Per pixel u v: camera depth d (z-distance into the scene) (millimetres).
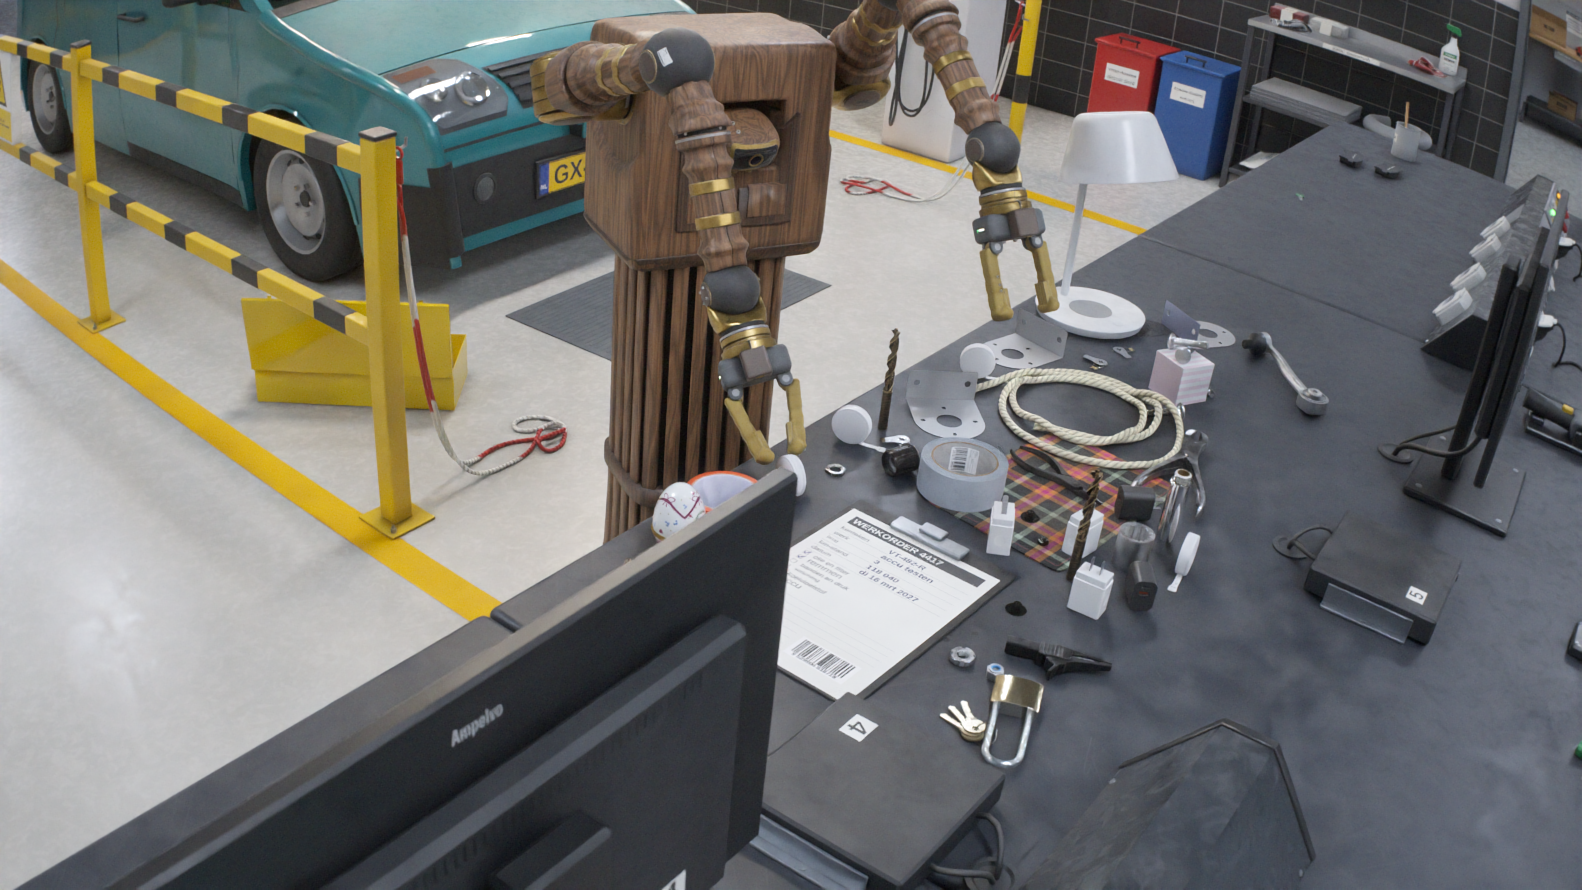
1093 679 1385
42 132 5663
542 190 4371
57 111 5456
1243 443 1873
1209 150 6321
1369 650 1456
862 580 1504
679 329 2110
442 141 3982
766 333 1651
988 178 1682
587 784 706
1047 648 1395
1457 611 1536
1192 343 1945
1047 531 1624
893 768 1191
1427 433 1873
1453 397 2097
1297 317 2319
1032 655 1401
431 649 1340
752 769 937
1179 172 6459
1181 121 6343
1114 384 1978
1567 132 9826
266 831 546
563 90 1812
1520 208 2944
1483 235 2829
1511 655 1458
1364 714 1353
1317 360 2161
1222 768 1119
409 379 3721
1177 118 6350
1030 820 1198
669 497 1467
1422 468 1834
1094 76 6543
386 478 3193
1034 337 2096
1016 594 1509
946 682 1365
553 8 4566
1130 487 1652
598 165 2054
